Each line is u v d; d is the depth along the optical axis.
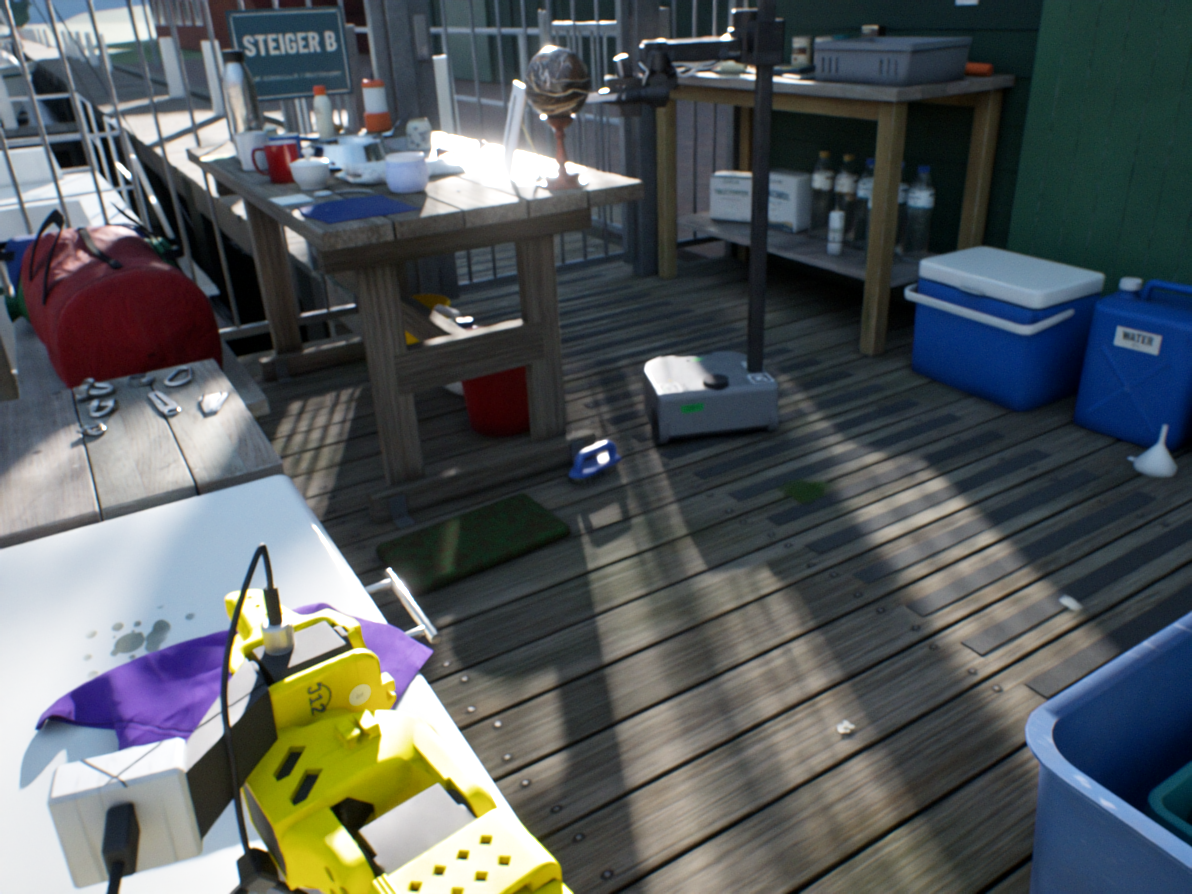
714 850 1.345
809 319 3.488
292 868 0.293
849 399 2.789
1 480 1.185
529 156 2.484
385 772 0.312
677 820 1.396
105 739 0.750
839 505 2.225
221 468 1.191
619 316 3.614
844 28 3.498
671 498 2.292
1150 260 2.682
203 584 0.950
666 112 3.758
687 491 2.321
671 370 2.634
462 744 0.733
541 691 1.671
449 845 0.279
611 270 4.226
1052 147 2.851
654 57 2.158
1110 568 1.939
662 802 1.429
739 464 2.437
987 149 3.053
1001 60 2.985
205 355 1.775
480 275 4.244
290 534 1.034
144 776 0.269
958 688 1.632
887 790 1.432
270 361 3.114
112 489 1.150
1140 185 2.653
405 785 0.317
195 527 1.056
